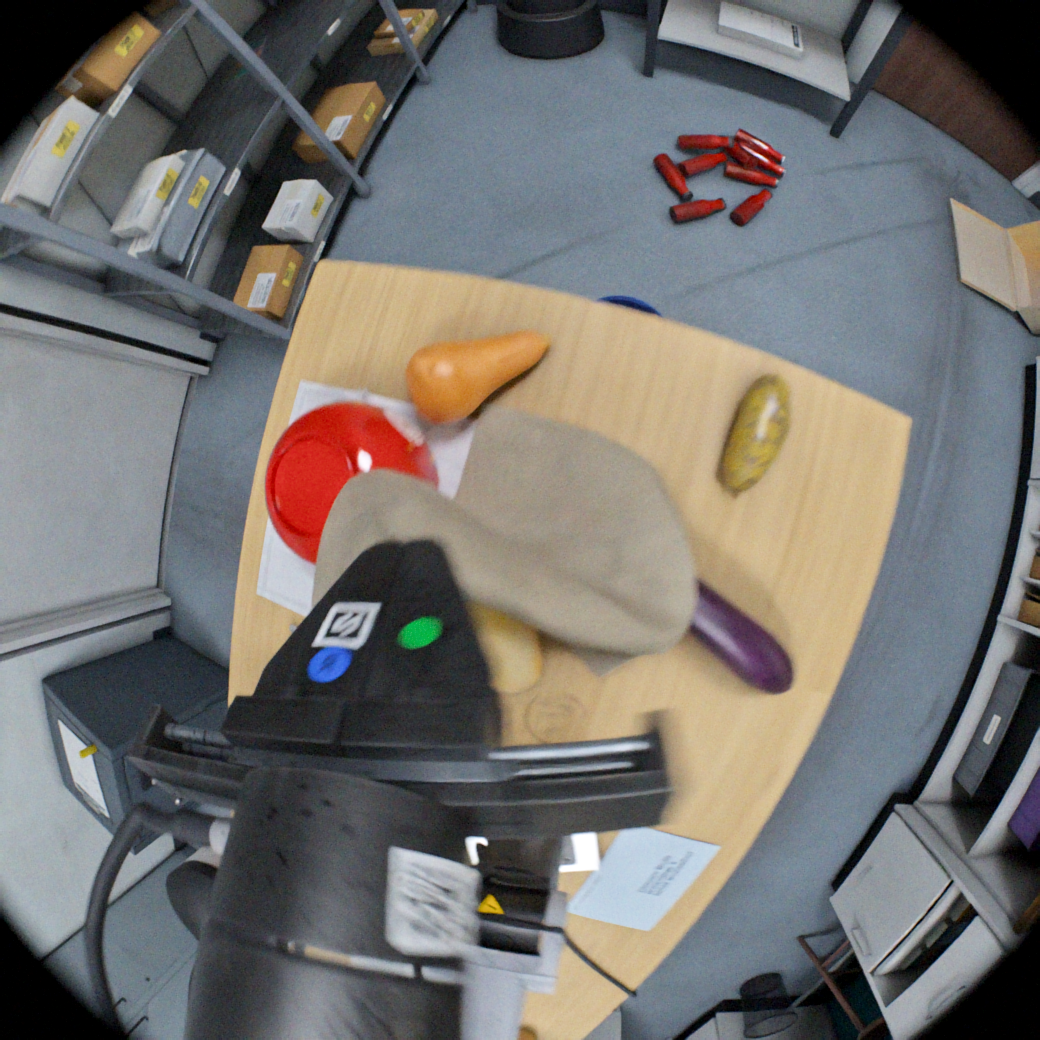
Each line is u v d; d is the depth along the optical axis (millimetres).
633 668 393
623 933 418
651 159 1139
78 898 860
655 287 1182
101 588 1218
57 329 739
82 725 847
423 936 60
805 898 1239
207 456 1434
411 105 1227
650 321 368
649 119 1121
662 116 1113
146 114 635
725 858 393
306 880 59
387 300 399
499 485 395
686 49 1054
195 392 1428
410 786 89
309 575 431
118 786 853
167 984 838
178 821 84
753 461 335
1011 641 964
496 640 350
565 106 1156
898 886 843
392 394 405
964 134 810
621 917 414
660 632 298
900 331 1066
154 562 1480
